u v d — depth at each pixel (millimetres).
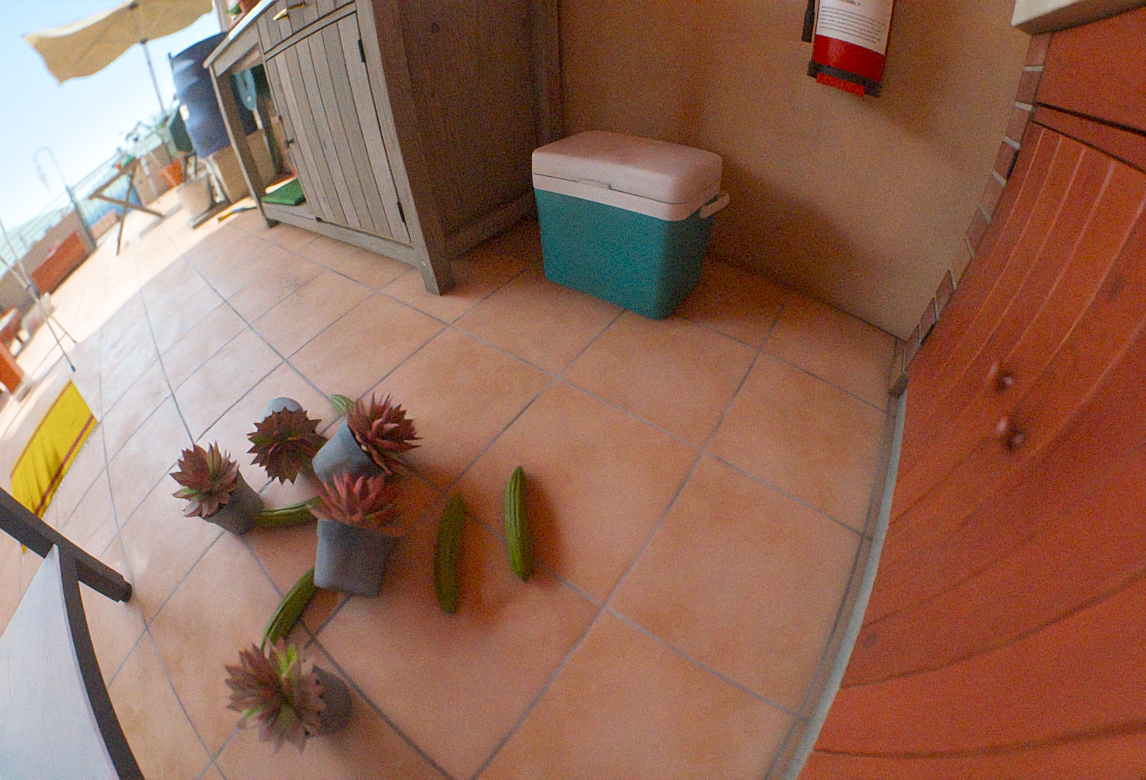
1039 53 183
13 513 230
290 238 1371
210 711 407
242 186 1911
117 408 831
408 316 967
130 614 474
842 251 867
